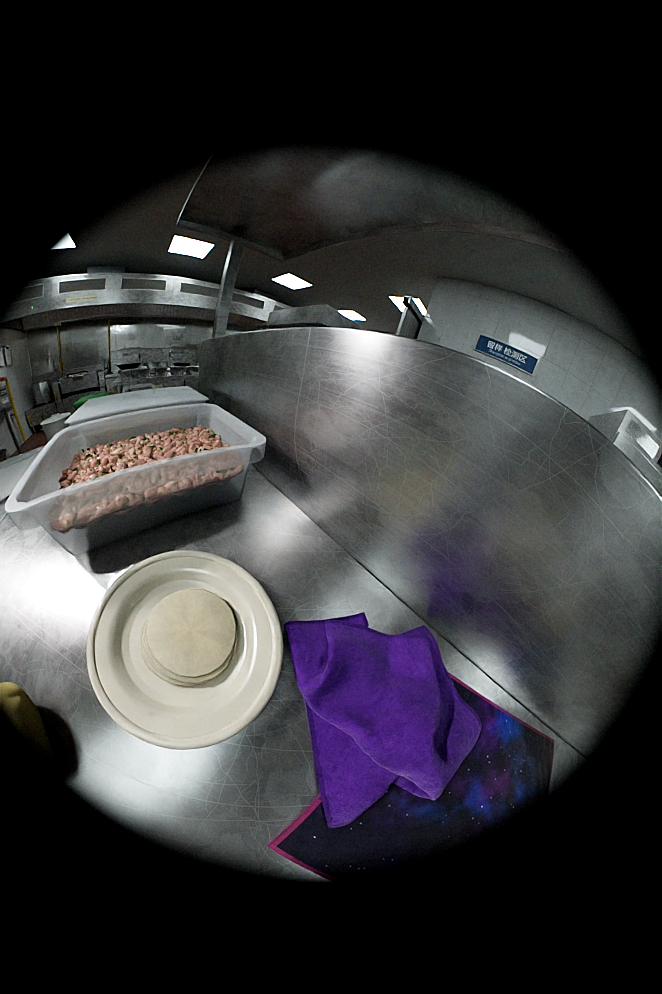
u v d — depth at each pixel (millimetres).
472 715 99
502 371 87
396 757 69
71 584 112
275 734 93
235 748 77
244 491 315
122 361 2286
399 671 145
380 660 150
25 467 161
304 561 239
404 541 200
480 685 136
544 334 743
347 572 241
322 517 284
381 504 208
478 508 136
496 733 84
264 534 256
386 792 57
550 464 82
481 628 150
